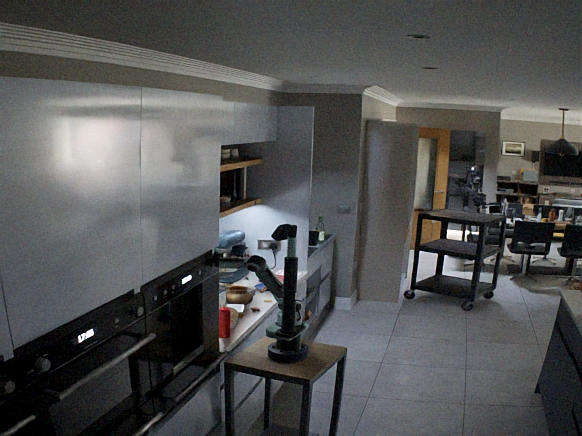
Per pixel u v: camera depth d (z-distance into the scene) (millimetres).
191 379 2105
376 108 5856
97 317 1478
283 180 3674
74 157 1320
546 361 3290
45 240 1243
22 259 1168
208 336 2242
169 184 1816
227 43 2344
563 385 2691
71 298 1354
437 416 3196
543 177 11607
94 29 1875
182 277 1971
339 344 4453
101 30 1907
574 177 11340
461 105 7485
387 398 3480
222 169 3060
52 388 1272
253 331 2805
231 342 2489
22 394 1158
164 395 1868
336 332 4725
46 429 1234
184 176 1914
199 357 2169
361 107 4927
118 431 1579
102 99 1399
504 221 5461
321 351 2518
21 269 1166
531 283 6191
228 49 2555
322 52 2601
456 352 4242
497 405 3290
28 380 1183
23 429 1147
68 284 1340
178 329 2215
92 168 1399
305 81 4594
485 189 7700
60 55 2084
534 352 4154
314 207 5224
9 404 1109
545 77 2981
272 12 1619
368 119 5361
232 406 2433
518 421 3041
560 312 3201
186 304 2181
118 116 1483
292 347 2415
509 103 6299
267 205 3736
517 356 4096
